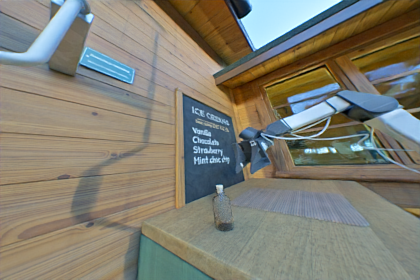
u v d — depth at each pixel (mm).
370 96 332
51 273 195
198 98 671
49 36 136
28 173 210
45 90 259
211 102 813
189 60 783
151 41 568
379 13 619
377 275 135
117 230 268
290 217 273
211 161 584
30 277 182
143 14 592
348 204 313
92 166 273
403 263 147
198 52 934
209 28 1024
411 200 508
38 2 302
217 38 1112
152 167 373
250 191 496
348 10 552
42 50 128
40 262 191
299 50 804
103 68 357
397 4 584
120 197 291
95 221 249
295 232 219
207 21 971
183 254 205
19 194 197
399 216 249
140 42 513
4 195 188
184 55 756
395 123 308
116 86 375
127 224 284
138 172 339
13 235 183
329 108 380
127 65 429
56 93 270
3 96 217
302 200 361
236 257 172
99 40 384
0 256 171
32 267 185
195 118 605
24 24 269
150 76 491
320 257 163
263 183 651
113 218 270
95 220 249
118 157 316
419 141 285
